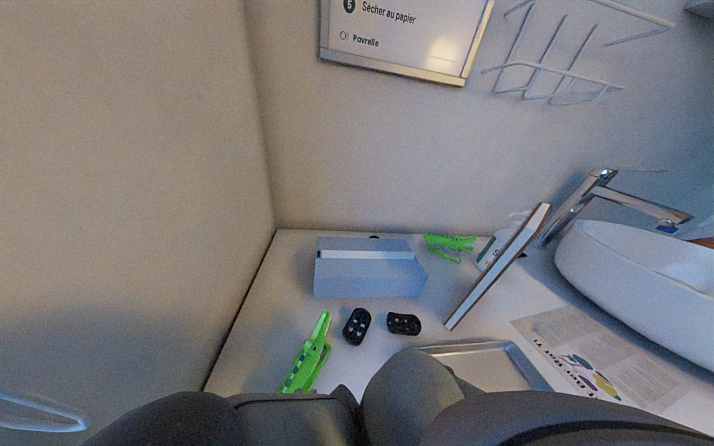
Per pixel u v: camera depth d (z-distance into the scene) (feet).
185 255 0.575
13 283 0.257
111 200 0.370
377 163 1.422
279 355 0.780
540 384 0.776
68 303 0.314
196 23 0.579
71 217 0.313
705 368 0.891
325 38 0.959
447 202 1.718
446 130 1.340
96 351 0.356
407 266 1.107
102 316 0.363
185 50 0.540
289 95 1.113
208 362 0.719
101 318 0.362
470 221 1.892
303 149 1.299
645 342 1.078
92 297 0.346
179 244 0.549
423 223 1.832
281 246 1.405
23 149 0.260
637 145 1.605
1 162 0.243
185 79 0.545
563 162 1.616
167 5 0.476
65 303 0.310
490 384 0.781
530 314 1.147
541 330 1.055
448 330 0.981
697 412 0.799
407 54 1.046
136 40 0.404
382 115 1.235
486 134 1.392
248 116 0.981
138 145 0.418
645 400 0.811
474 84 1.194
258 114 1.118
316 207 1.582
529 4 1.007
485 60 1.128
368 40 0.993
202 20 0.605
